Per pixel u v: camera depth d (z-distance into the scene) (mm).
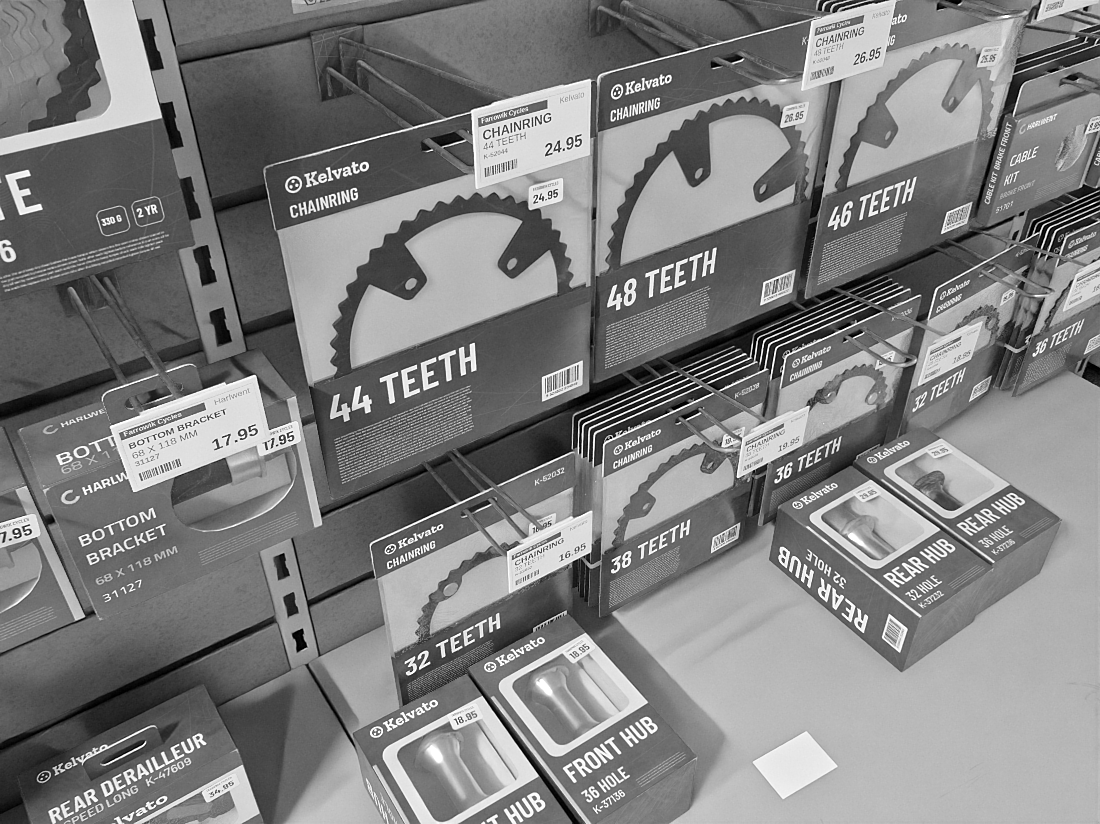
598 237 705
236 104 651
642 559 938
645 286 753
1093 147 995
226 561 621
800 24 706
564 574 888
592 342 957
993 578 973
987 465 1174
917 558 957
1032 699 926
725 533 1000
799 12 617
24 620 570
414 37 696
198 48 632
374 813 844
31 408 681
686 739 897
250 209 694
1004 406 1258
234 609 879
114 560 573
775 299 853
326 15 654
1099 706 920
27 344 656
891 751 886
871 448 1092
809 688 937
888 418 1078
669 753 798
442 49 713
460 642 854
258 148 675
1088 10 1138
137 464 471
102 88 477
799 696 931
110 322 680
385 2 672
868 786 860
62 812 702
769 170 766
